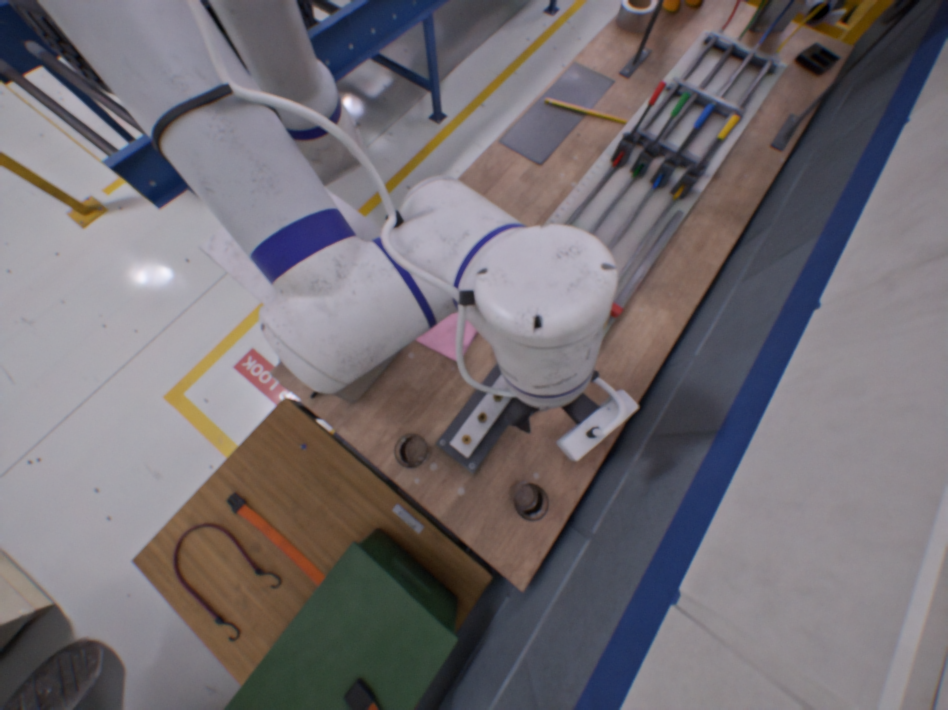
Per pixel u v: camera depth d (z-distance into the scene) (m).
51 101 1.269
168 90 0.198
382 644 0.572
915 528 0.195
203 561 0.772
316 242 0.242
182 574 0.764
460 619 0.736
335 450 0.846
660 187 0.829
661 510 0.418
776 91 0.949
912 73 0.583
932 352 0.250
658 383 0.707
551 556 0.623
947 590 0.171
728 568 0.285
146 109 0.204
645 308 0.745
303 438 0.855
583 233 0.220
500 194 0.842
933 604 0.173
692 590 0.302
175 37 0.196
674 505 0.402
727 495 0.338
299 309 0.249
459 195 0.287
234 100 0.213
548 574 0.585
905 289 0.307
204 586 0.756
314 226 0.241
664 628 0.303
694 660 0.260
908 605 0.177
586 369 0.268
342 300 0.252
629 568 0.401
